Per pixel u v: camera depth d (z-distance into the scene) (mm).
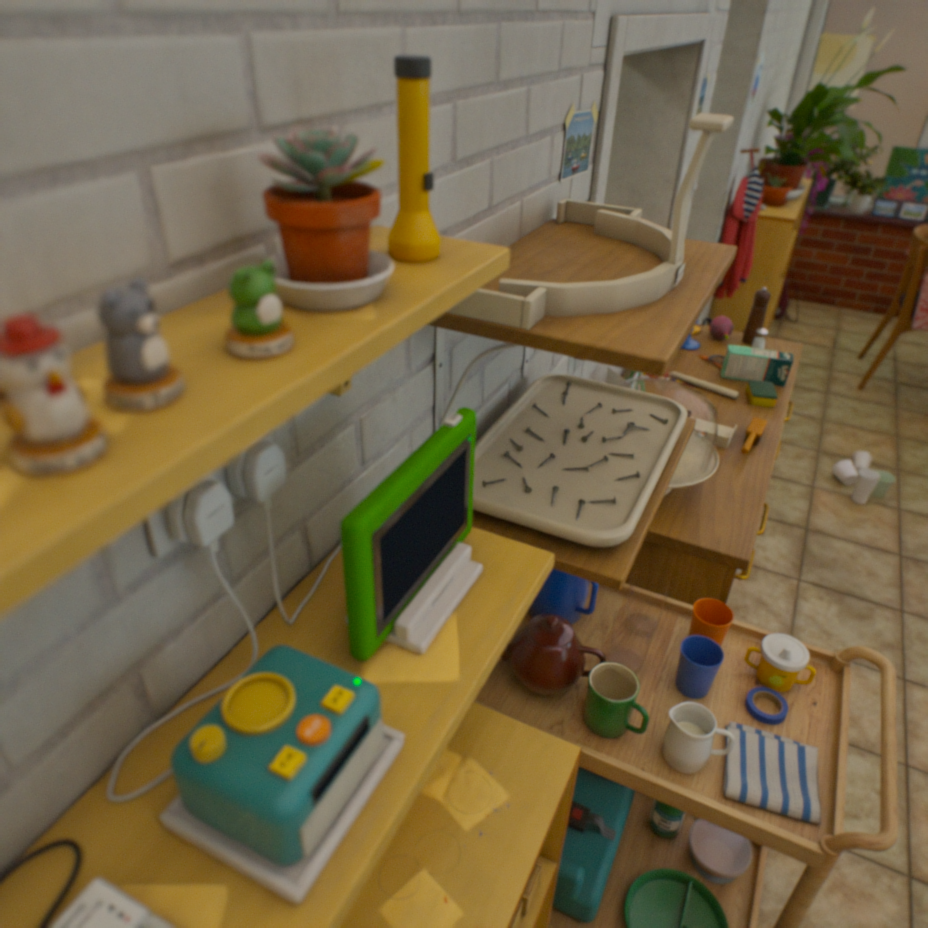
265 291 444
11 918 492
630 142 2051
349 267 523
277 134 576
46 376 326
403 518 651
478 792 937
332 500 804
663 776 1131
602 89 1262
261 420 409
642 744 1178
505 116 941
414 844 877
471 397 1096
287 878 512
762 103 3478
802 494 3048
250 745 512
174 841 540
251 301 442
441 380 969
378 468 879
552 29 1002
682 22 1587
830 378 4007
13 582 292
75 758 555
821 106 3456
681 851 1624
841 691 1266
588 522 958
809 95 3444
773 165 3659
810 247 4865
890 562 2690
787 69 4108
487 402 1167
